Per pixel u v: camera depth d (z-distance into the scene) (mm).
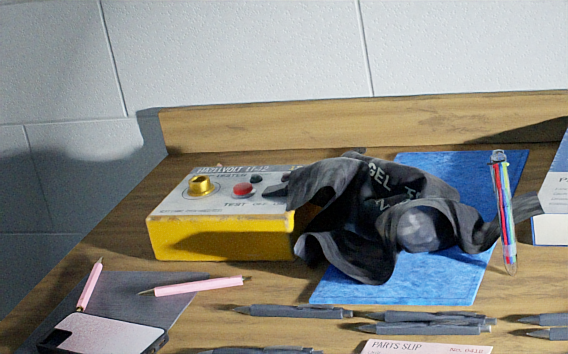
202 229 1270
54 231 1794
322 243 1175
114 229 1413
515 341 1060
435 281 1177
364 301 1159
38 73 1654
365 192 1254
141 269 1299
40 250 1821
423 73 1512
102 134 1680
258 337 1126
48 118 1689
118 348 1114
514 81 1487
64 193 1751
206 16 1544
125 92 1634
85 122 1676
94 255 1351
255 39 1544
